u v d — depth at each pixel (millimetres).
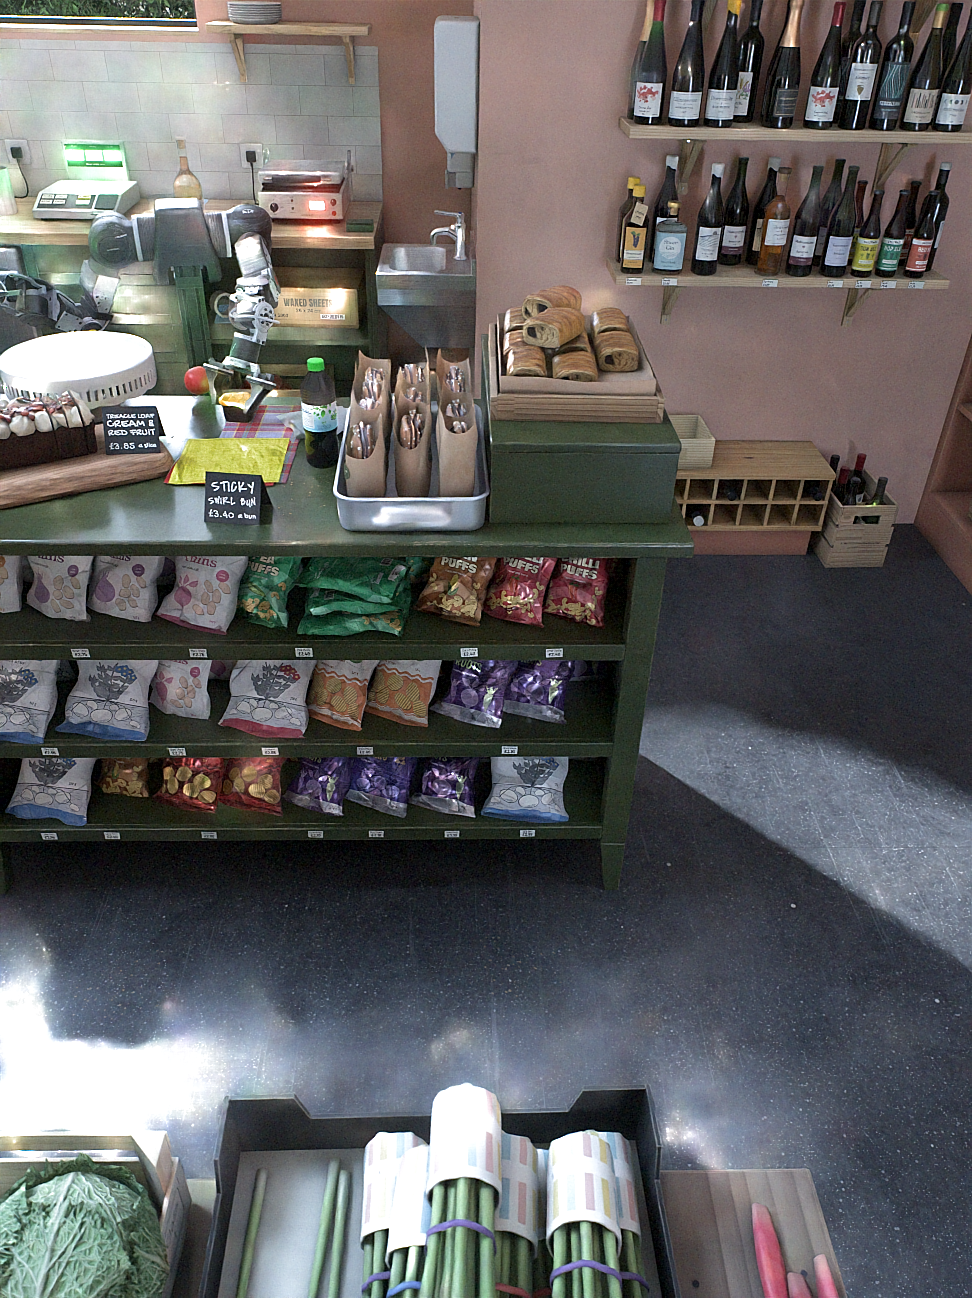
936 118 2748
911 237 3041
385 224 3980
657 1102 1812
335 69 3656
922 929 2147
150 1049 1879
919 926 2153
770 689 2840
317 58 3635
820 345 3295
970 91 2872
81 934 2094
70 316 2277
